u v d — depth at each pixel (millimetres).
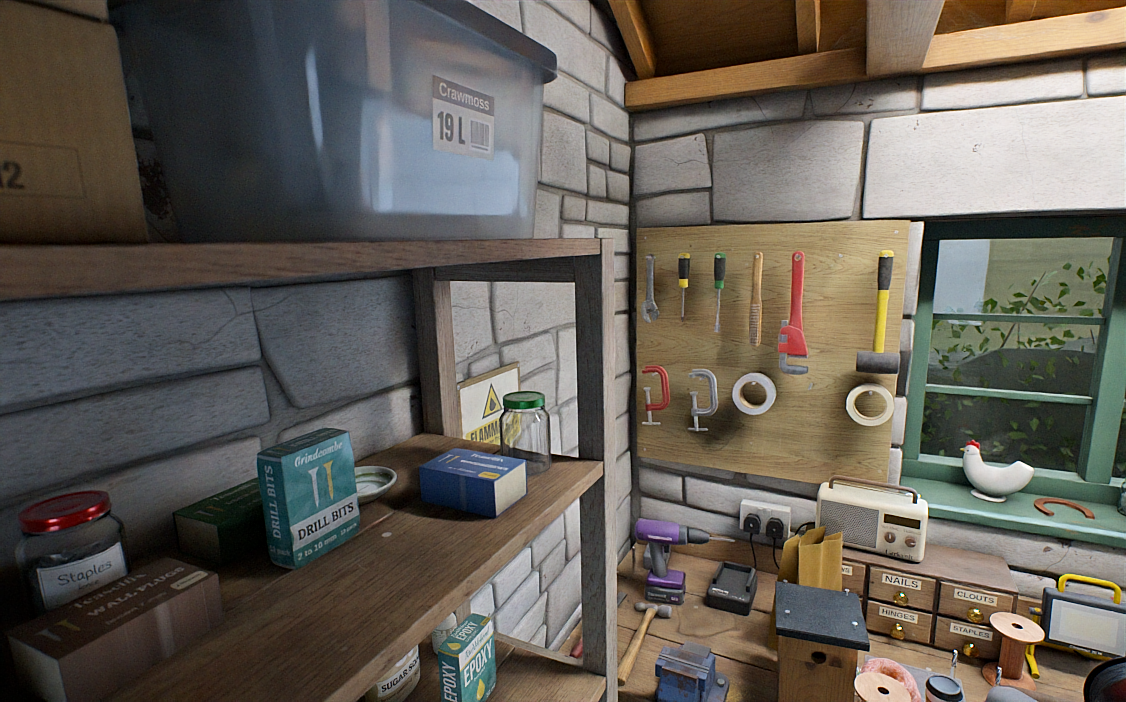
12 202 274
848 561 1650
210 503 625
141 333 599
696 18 1570
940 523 1583
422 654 969
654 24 1616
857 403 1601
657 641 1512
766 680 1371
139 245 286
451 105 557
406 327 951
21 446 520
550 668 930
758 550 1806
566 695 875
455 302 1067
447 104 551
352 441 863
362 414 876
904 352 1549
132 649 432
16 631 421
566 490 746
